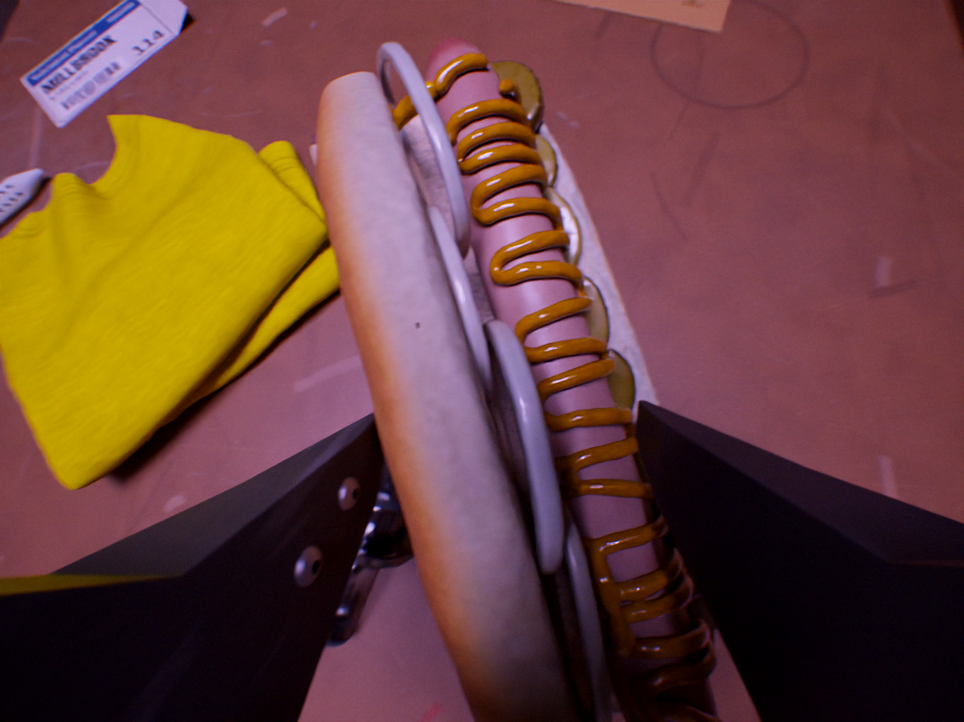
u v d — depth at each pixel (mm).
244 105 259
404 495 77
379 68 110
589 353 100
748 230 207
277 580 59
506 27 254
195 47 276
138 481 206
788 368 190
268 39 271
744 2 242
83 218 226
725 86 229
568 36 248
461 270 84
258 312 198
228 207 209
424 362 76
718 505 65
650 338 199
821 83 224
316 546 68
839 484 54
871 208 204
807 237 204
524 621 73
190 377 190
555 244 101
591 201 219
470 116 103
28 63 289
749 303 199
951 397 180
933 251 196
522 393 74
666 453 80
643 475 111
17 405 223
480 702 76
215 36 276
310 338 216
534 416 73
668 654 86
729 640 66
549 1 256
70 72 281
